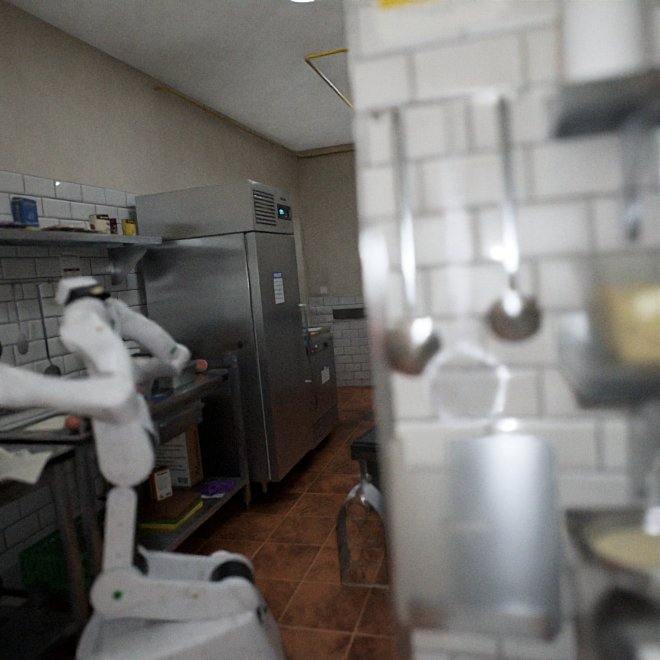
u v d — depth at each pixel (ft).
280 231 12.163
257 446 11.376
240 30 10.711
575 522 3.464
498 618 3.509
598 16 2.449
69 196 9.960
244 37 11.042
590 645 2.536
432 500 3.688
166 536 8.844
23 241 8.905
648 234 3.206
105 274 10.806
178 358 6.678
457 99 3.417
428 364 3.503
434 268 3.578
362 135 3.599
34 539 8.807
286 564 9.073
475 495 3.610
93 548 6.963
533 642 3.693
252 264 10.914
